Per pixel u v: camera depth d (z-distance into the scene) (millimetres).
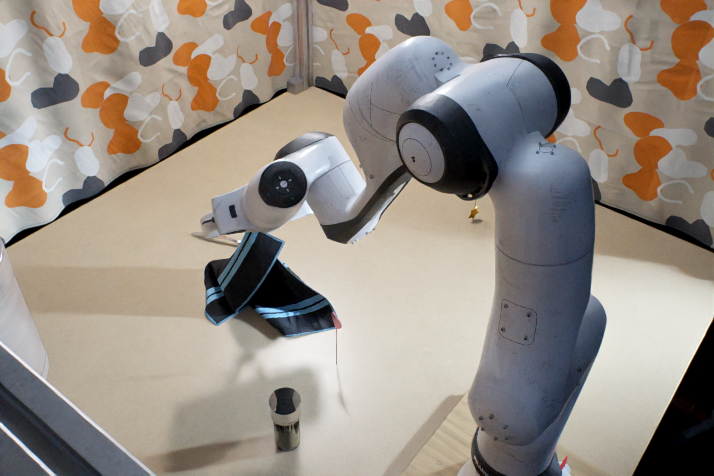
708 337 2362
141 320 1382
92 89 1570
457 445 1175
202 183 1732
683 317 1430
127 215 1629
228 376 1283
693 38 1402
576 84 1615
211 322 1383
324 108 2025
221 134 1904
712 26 1369
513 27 1637
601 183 1694
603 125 1614
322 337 1361
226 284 1392
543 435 930
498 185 733
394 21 1835
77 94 1533
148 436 1183
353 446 1179
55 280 1459
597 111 1605
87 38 1507
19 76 1408
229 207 1127
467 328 1390
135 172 1876
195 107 1862
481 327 1393
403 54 787
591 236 747
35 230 1682
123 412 1218
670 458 2003
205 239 1572
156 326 1371
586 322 884
